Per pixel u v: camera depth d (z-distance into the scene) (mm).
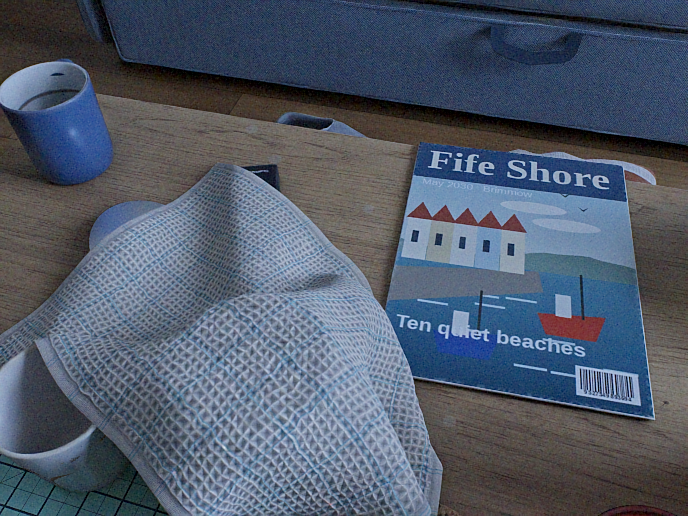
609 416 454
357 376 361
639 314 507
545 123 1270
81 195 623
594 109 1211
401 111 1404
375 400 359
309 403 339
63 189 629
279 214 567
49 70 615
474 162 635
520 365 478
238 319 375
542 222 577
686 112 1162
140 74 1527
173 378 351
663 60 1103
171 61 1421
